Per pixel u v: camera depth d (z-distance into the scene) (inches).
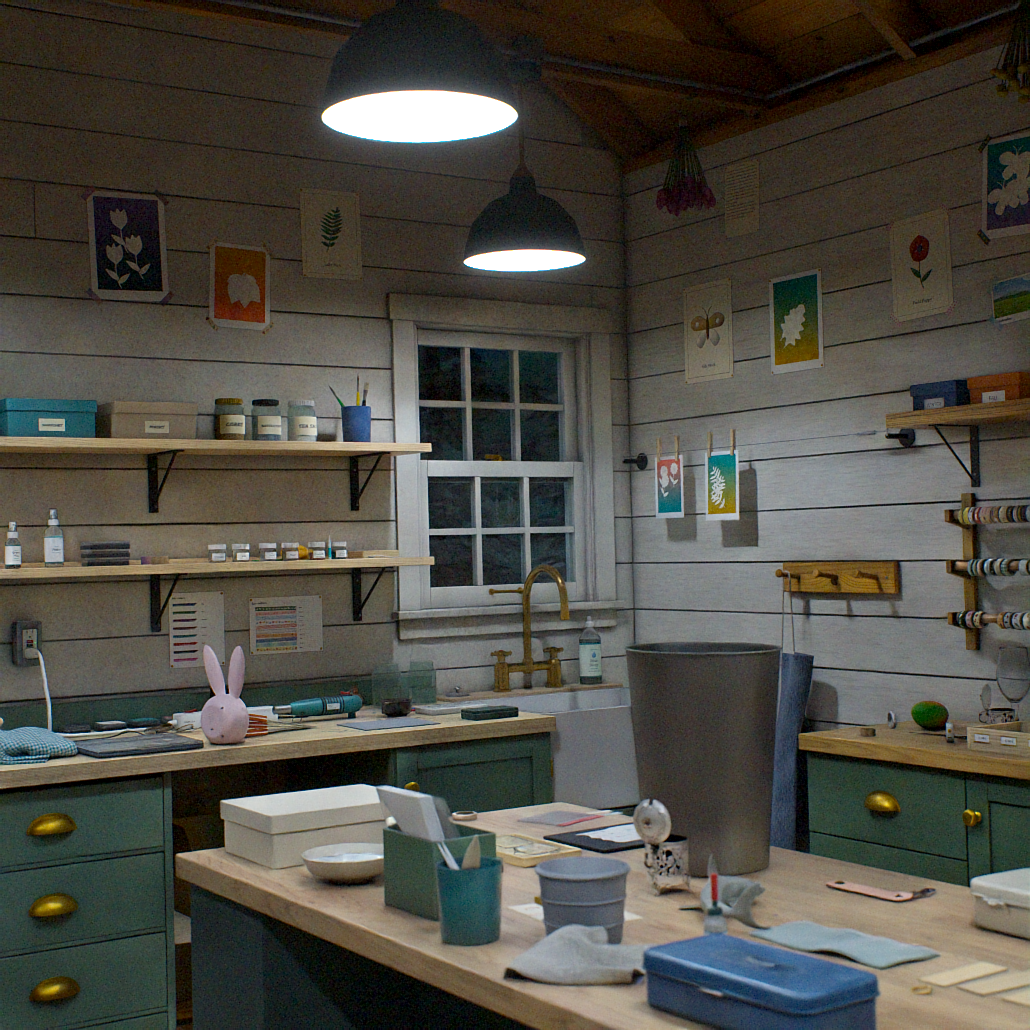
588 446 188.77
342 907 78.13
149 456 158.44
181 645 159.98
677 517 180.21
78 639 154.90
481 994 65.28
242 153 165.27
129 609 157.19
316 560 158.99
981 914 70.44
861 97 159.75
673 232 184.62
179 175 161.39
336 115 98.25
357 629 171.03
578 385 190.52
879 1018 57.96
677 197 164.92
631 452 191.75
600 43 158.75
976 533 148.24
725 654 81.14
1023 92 129.41
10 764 129.58
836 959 66.19
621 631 190.51
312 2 141.26
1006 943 68.10
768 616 171.97
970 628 147.83
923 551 153.63
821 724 165.45
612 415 190.70
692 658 81.64
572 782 159.14
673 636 185.50
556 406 189.31
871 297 158.91
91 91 156.62
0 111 151.68
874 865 136.70
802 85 165.54
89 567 146.29
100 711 154.49
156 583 158.46
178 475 160.39
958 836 128.98
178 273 161.01
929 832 131.52
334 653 169.43
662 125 190.62
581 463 189.01
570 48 156.69
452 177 179.27
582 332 188.60
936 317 151.96
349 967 88.05
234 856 91.96
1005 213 144.99
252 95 166.08
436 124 101.64
